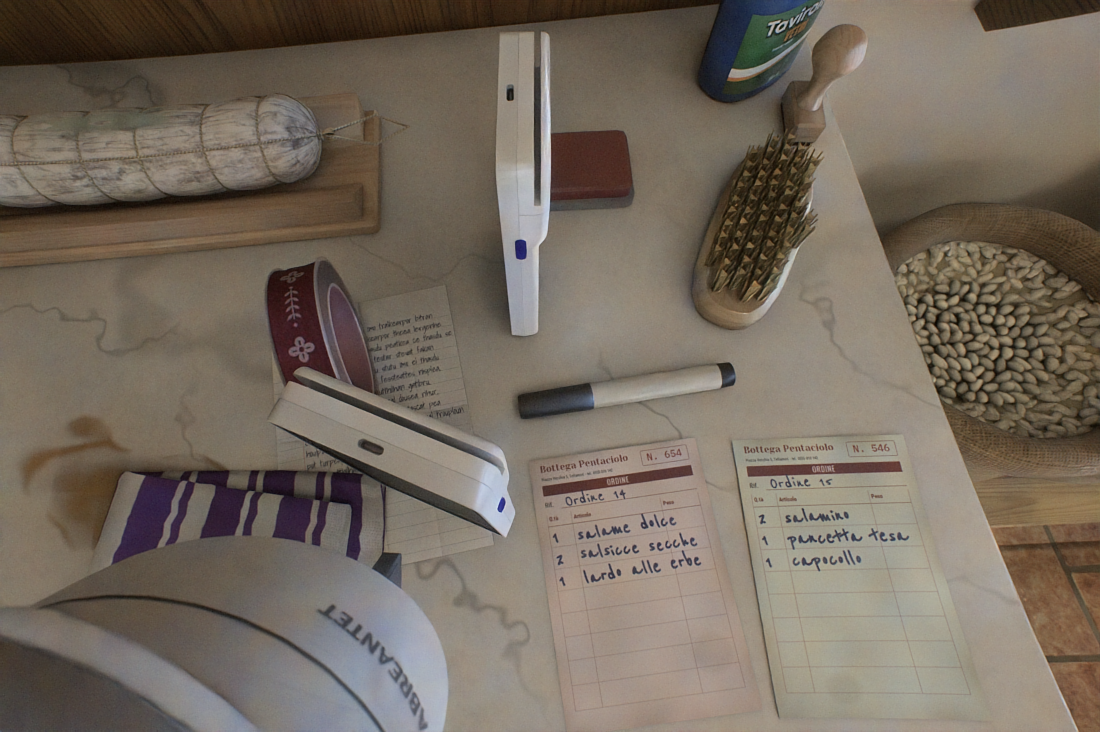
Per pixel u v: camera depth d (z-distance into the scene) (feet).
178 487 1.085
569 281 1.237
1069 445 1.809
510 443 1.115
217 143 1.154
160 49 1.532
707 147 1.351
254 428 1.150
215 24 1.475
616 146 1.282
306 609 0.252
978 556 1.006
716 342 1.171
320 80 1.485
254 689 0.198
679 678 0.953
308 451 1.125
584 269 1.246
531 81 0.735
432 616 1.010
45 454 1.149
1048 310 2.181
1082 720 3.394
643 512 1.053
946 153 2.331
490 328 1.206
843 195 1.286
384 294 1.247
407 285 1.252
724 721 0.933
